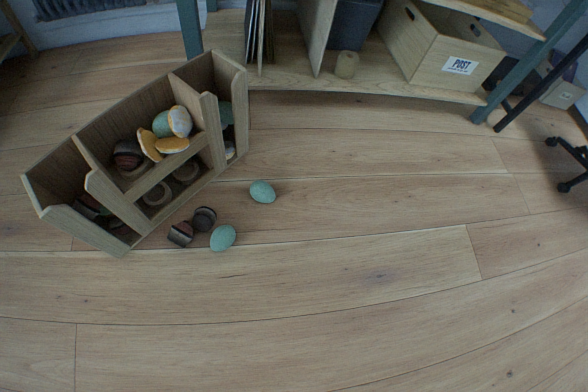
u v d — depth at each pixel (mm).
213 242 633
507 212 831
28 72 906
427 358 594
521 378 571
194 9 520
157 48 1013
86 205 491
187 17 535
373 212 768
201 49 627
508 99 1174
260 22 639
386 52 963
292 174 795
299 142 852
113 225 598
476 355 602
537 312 669
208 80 620
